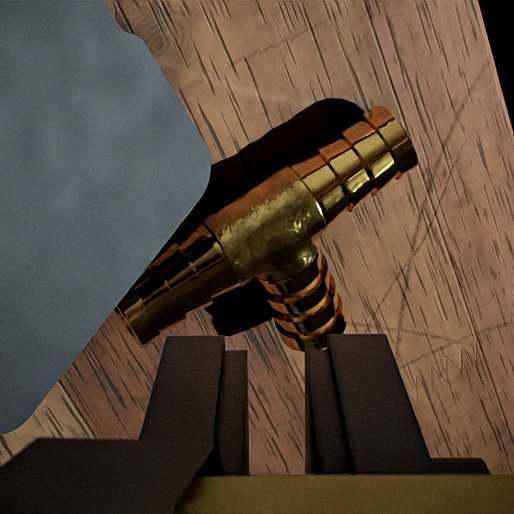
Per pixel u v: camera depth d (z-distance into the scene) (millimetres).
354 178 267
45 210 222
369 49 273
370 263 301
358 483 52
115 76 227
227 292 286
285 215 263
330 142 270
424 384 327
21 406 227
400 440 96
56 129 220
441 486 52
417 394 328
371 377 111
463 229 309
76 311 232
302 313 279
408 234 302
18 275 221
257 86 264
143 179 236
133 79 230
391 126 268
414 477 53
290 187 264
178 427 99
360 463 91
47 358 229
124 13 244
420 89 283
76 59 220
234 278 264
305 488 52
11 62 211
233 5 253
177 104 238
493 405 343
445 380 330
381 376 112
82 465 51
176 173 242
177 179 242
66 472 50
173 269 261
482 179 304
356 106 278
